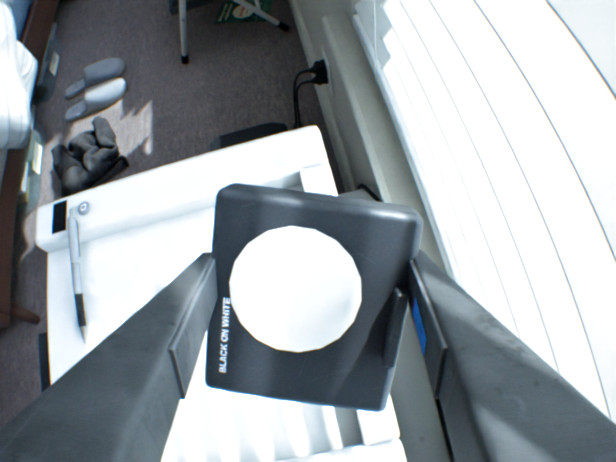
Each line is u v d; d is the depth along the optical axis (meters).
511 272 0.272
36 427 0.068
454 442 0.084
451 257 0.390
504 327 0.098
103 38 1.801
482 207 0.293
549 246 0.226
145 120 1.555
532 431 0.068
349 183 1.153
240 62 1.606
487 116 0.263
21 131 1.093
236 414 0.386
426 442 0.505
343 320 0.138
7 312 1.097
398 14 0.369
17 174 1.285
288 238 0.134
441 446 0.500
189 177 0.454
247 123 1.487
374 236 0.132
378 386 0.143
